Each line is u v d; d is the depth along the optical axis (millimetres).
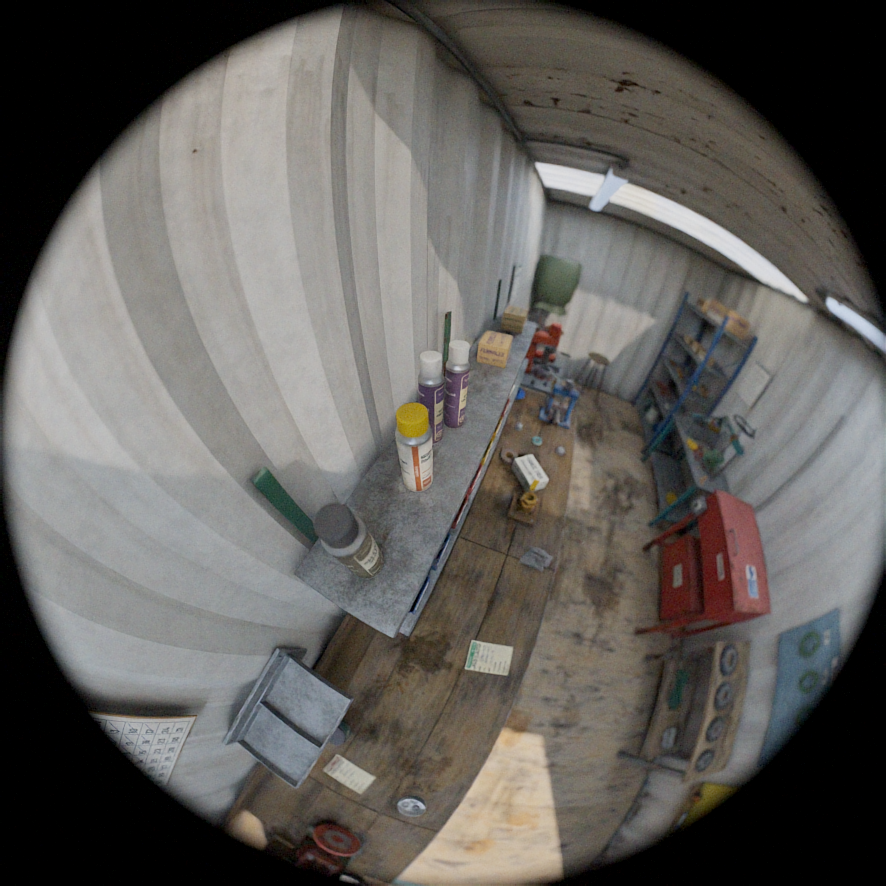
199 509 203
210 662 194
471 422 689
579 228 2063
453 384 560
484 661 644
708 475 1429
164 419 146
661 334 2406
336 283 303
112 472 98
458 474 569
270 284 224
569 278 2159
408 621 537
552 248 2379
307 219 206
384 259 404
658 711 656
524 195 1049
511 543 952
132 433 113
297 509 369
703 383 2022
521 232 1246
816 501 419
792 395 718
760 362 1072
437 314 720
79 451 61
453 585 832
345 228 284
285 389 325
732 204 318
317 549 427
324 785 246
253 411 284
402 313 513
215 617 243
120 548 107
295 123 98
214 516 226
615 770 497
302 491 429
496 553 923
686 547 1251
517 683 585
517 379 1288
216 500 227
